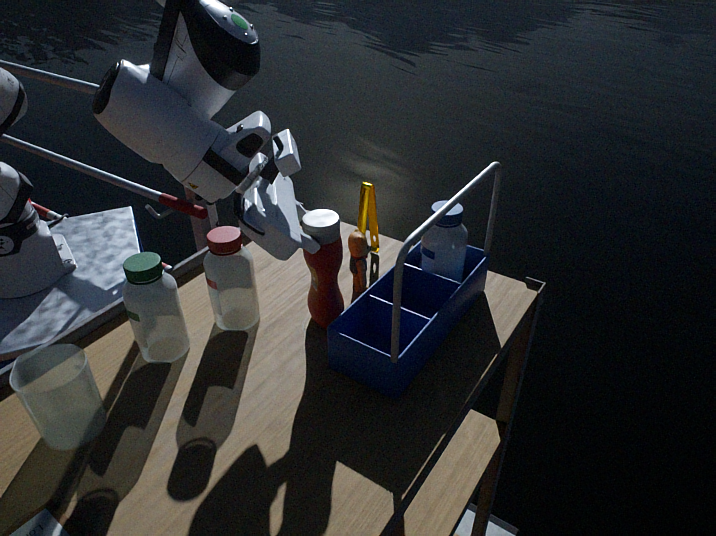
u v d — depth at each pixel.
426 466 0.638
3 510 0.592
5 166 0.955
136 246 1.169
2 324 0.958
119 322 0.852
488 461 1.055
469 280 0.819
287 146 0.673
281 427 0.681
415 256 0.899
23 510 0.591
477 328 0.834
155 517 0.584
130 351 0.797
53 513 0.584
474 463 1.051
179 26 0.633
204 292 0.915
